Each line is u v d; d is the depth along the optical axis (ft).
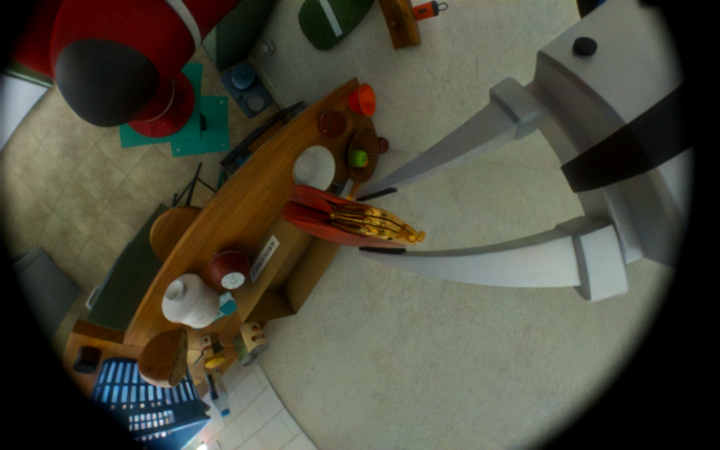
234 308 0.627
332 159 1.354
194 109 0.798
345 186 1.428
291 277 1.192
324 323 0.894
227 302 0.601
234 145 2.862
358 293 1.080
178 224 0.839
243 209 0.887
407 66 1.329
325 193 0.254
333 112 1.244
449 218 1.261
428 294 0.814
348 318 0.890
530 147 0.867
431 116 1.623
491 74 0.808
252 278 0.725
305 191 0.274
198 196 2.199
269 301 0.841
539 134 0.711
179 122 0.695
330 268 1.414
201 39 0.259
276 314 0.725
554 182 0.622
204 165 2.309
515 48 0.492
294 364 0.520
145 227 0.805
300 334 0.818
